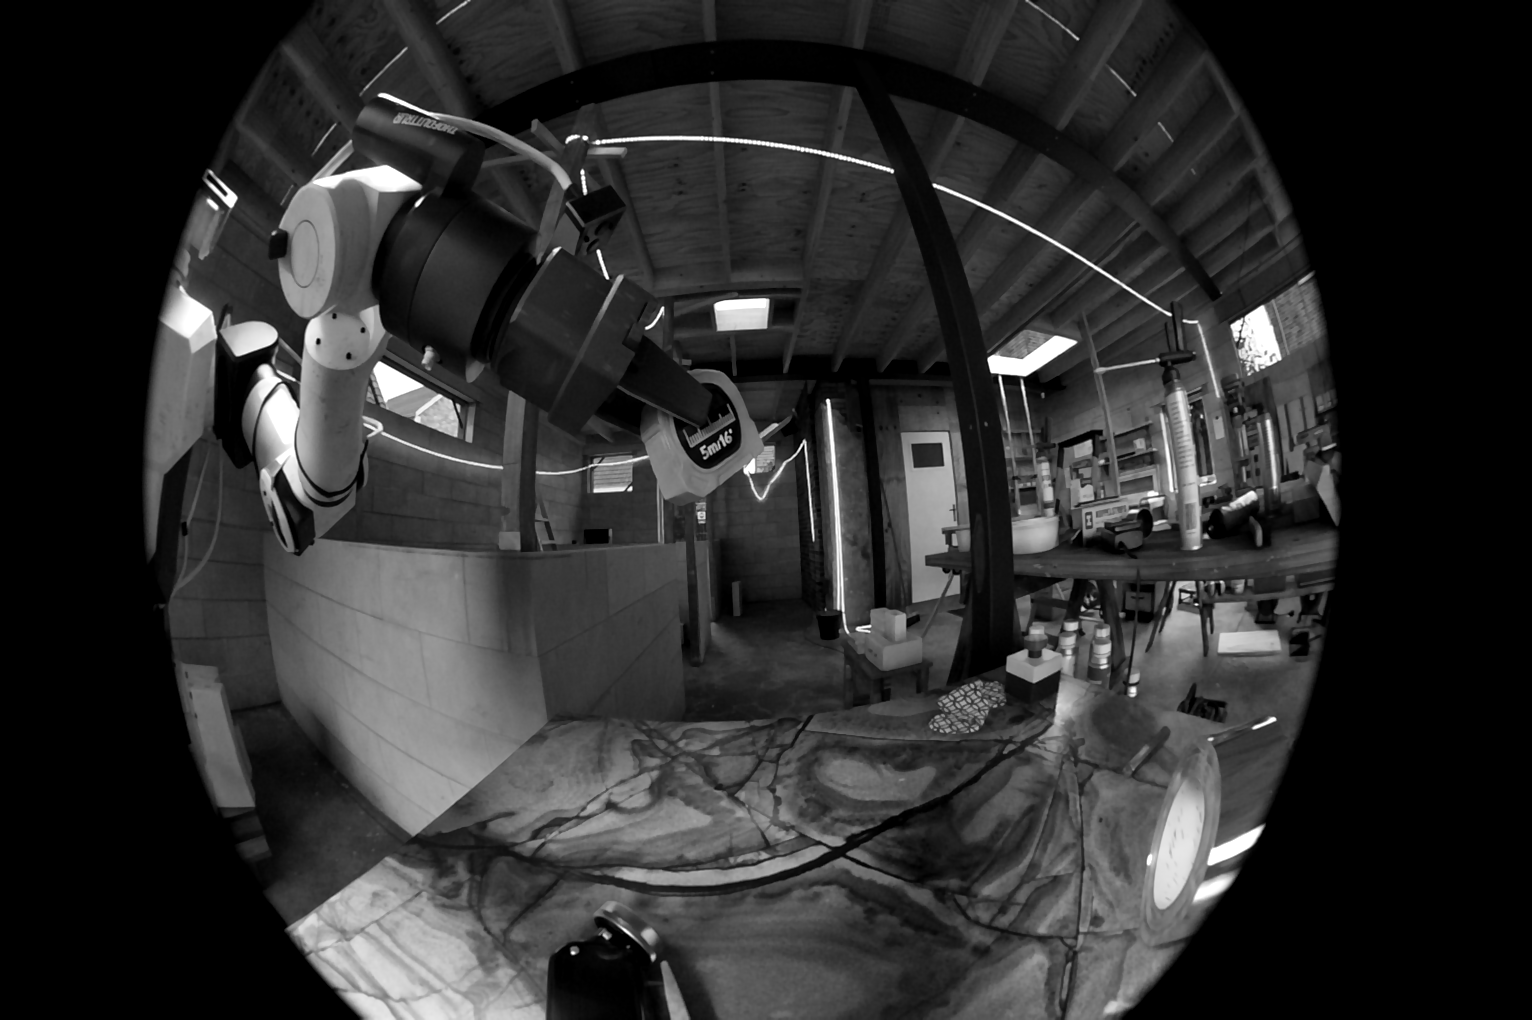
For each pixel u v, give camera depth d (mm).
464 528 3089
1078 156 895
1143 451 2513
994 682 419
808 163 1667
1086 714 252
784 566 6144
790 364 4234
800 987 90
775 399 5323
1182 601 1286
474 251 119
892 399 4785
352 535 1572
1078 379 3874
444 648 635
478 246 120
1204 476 1577
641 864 203
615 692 1037
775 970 106
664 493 230
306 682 584
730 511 6272
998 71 797
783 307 3183
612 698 1004
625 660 1171
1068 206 1328
